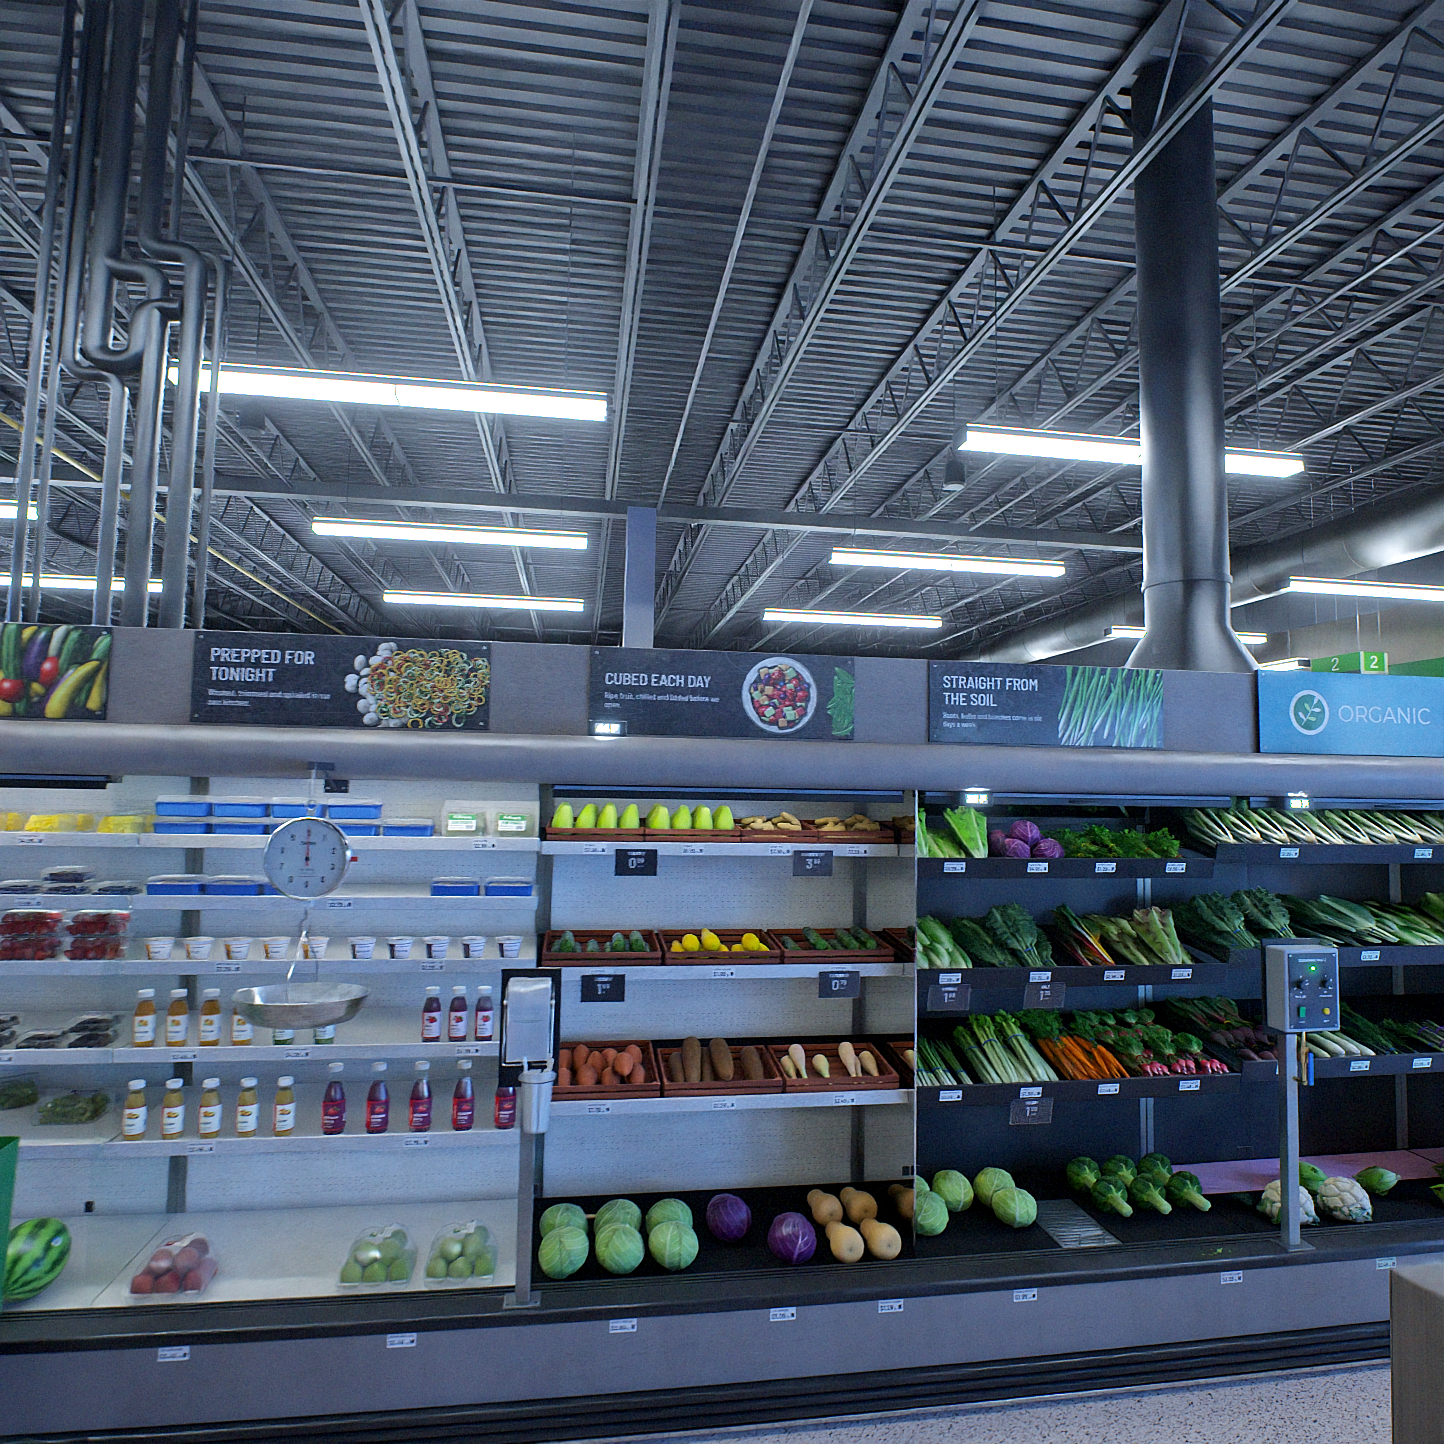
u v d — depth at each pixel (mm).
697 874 3459
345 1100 2750
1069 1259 2796
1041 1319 2716
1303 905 3474
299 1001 2510
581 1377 2499
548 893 3365
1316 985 2860
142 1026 2676
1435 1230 2993
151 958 2731
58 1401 2294
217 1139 2639
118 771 2567
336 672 2902
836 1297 2600
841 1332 2620
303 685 2883
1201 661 4546
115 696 2802
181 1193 3096
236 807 2836
